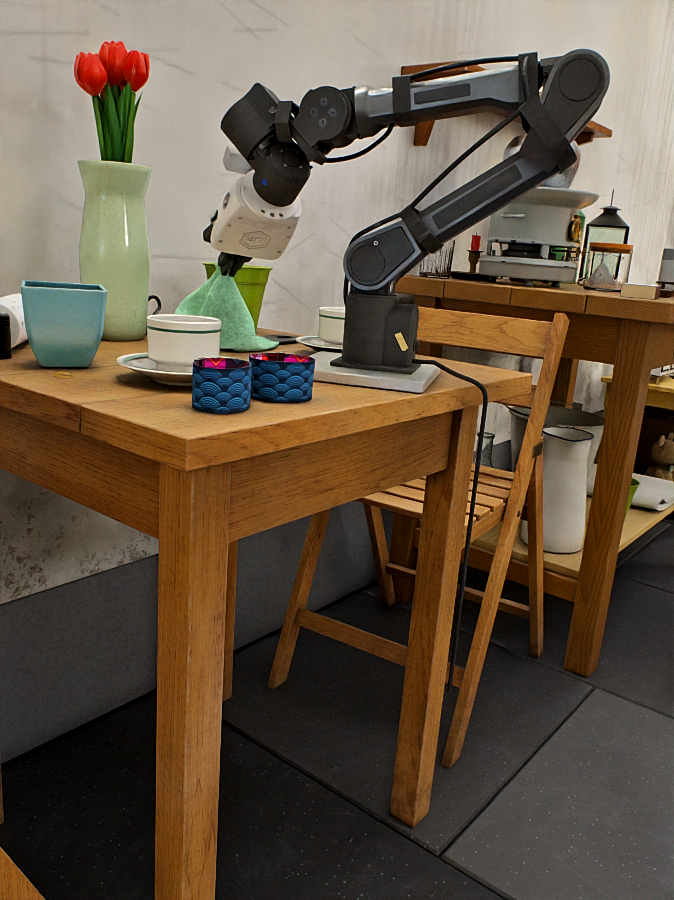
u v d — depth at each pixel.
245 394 0.692
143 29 1.191
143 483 0.743
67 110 1.123
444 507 1.082
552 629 1.918
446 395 0.890
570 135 0.789
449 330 1.522
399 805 1.226
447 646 1.165
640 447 3.257
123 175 1.020
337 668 1.667
